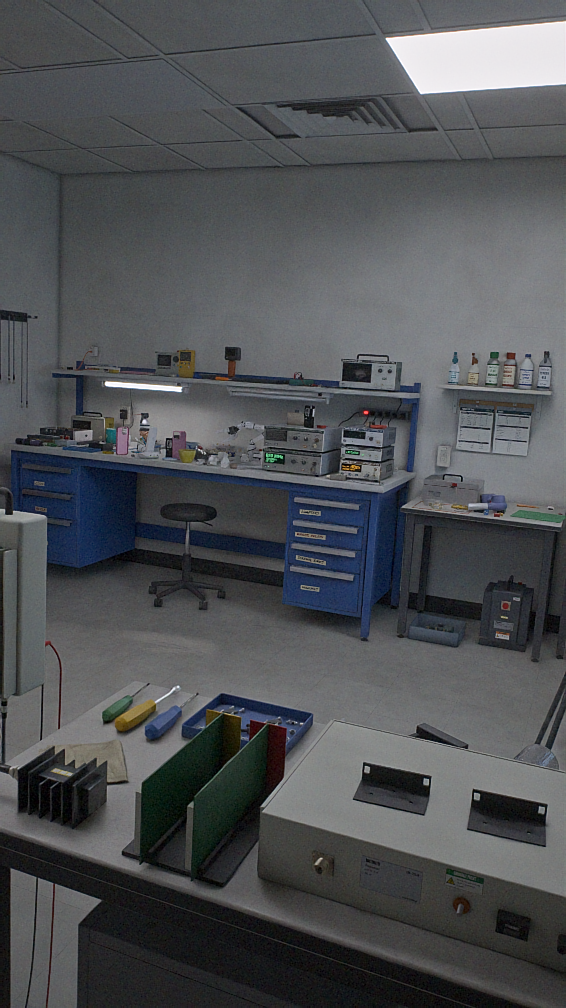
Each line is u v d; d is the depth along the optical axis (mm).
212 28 2845
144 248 5170
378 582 4494
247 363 5013
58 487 4822
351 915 902
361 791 999
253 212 4860
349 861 909
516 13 2586
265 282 4894
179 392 5222
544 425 4404
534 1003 791
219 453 4729
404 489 4677
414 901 885
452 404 4575
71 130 4253
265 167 4781
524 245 4313
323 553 4237
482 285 4423
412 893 885
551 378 4356
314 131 4027
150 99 3640
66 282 5427
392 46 2885
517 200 4295
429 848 891
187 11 2719
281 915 895
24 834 1017
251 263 4911
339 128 3934
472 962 841
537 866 870
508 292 4377
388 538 4595
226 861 977
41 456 4824
